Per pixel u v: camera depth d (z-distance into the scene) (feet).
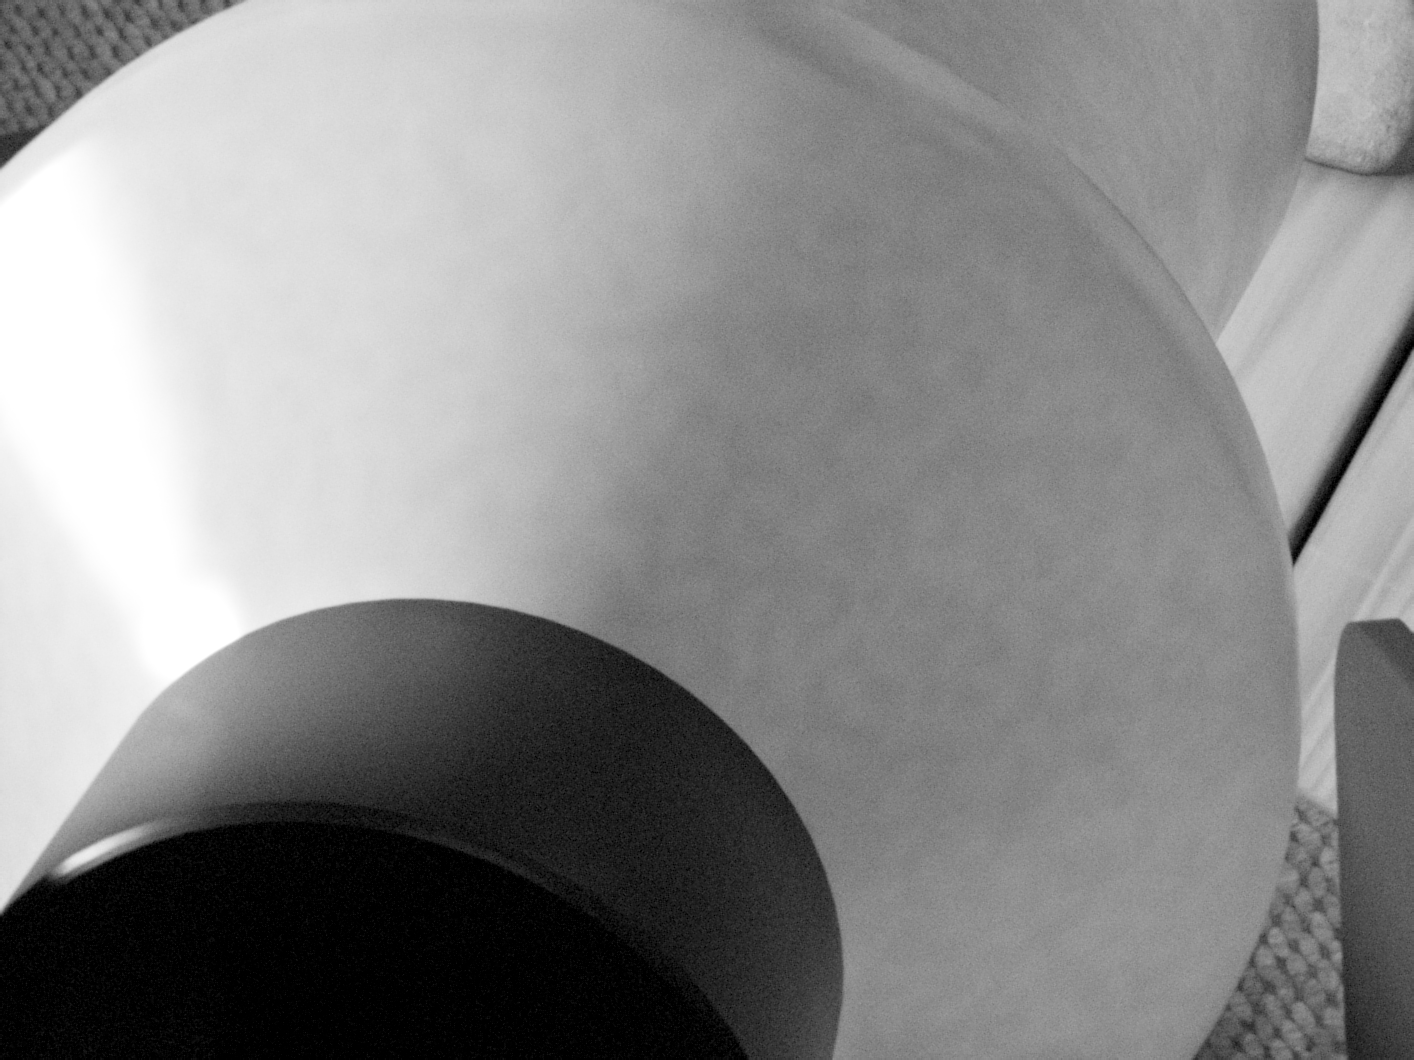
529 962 0.325
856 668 0.383
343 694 0.345
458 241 0.385
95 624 0.392
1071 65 0.557
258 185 0.394
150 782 0.338
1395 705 0.333
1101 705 0.402
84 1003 0.334
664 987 0.325
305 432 0.382
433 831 0.321
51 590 0.398
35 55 5.065
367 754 0.332
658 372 0.381
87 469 0.396
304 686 0.349
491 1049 0.330
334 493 0.379
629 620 0.372
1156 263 0.422
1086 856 0.408
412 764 0.331
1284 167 0.711
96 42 5.006
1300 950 4.304
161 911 0.328
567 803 0.334
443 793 0.327
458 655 0.355
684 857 0.341
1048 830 0.403
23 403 0.404
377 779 0.327
